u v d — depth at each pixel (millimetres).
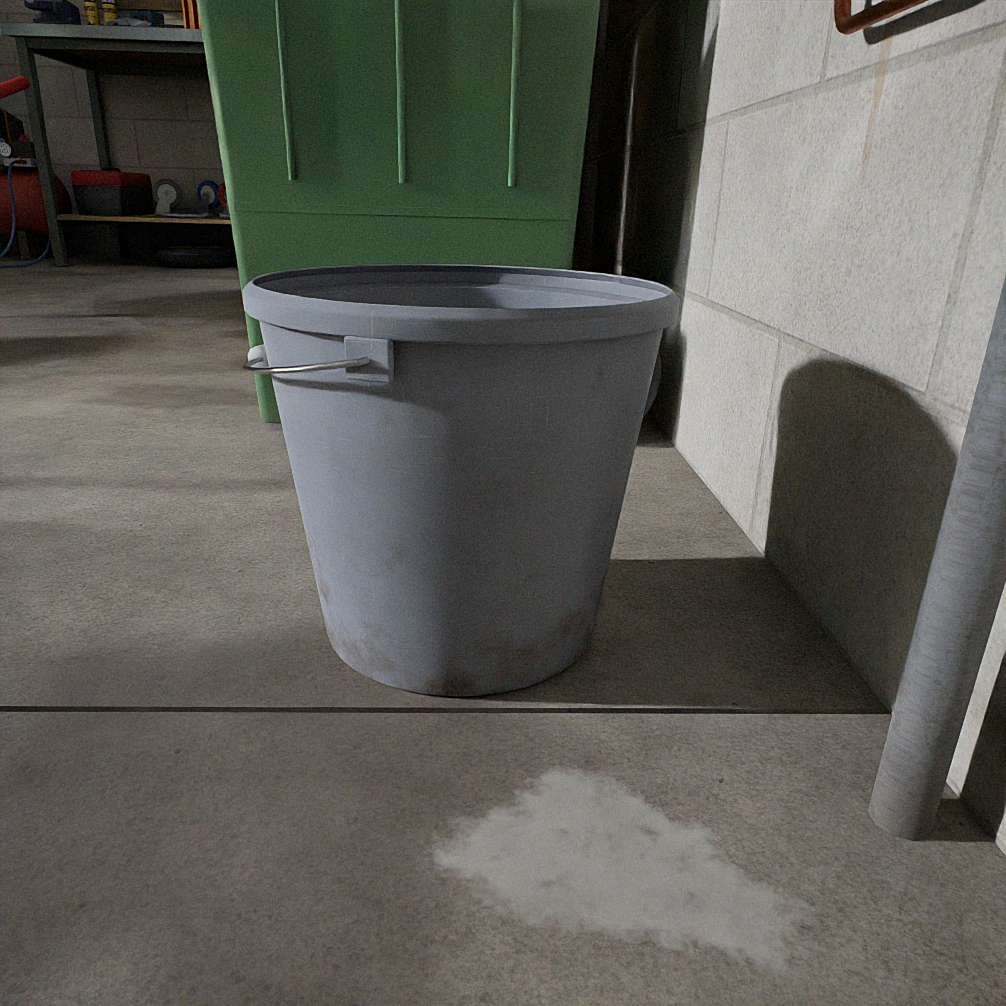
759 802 455
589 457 483
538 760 484
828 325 641
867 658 571
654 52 1276
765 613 666
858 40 597
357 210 1006
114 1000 334
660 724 521
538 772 474
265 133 966
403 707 530
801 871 409
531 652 537
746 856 417
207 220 3299
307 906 380
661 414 1197
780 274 742
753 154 818
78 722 506
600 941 367
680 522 851
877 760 492
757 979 351
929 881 405
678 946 365
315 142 972
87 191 3353
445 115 964
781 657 602
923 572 502
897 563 533
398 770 472
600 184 1802
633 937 369
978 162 453
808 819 443
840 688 565
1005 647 425
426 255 1032
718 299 928
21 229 3595
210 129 3743
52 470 952
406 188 997
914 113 520
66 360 1553
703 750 497
